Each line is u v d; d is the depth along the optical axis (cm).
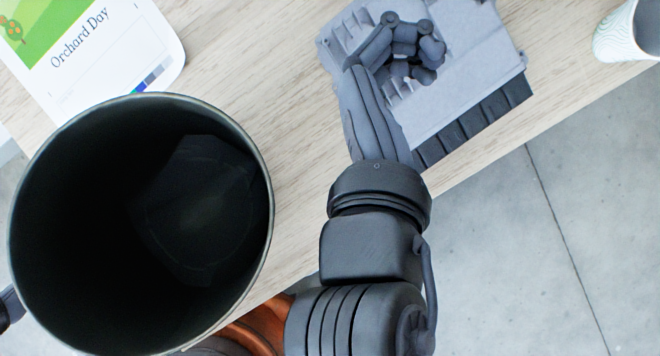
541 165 144.5
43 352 175.2
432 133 58.8
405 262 25.6
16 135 63.8
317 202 66.7
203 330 43.7
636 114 138.0
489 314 165.1
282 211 67.3
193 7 57.3
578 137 141.0
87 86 61.1
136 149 50.4
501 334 168.1
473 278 159.8
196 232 59.7
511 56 55.3
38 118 62.8
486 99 57.3
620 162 143.6
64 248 47.4
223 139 53.6
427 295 24.7
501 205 149.7
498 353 171.2
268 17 57.6
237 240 58.0
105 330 47.9
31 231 42.2
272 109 61.9
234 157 55.4
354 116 28.1
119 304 52.0
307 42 58.6
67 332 44.9
